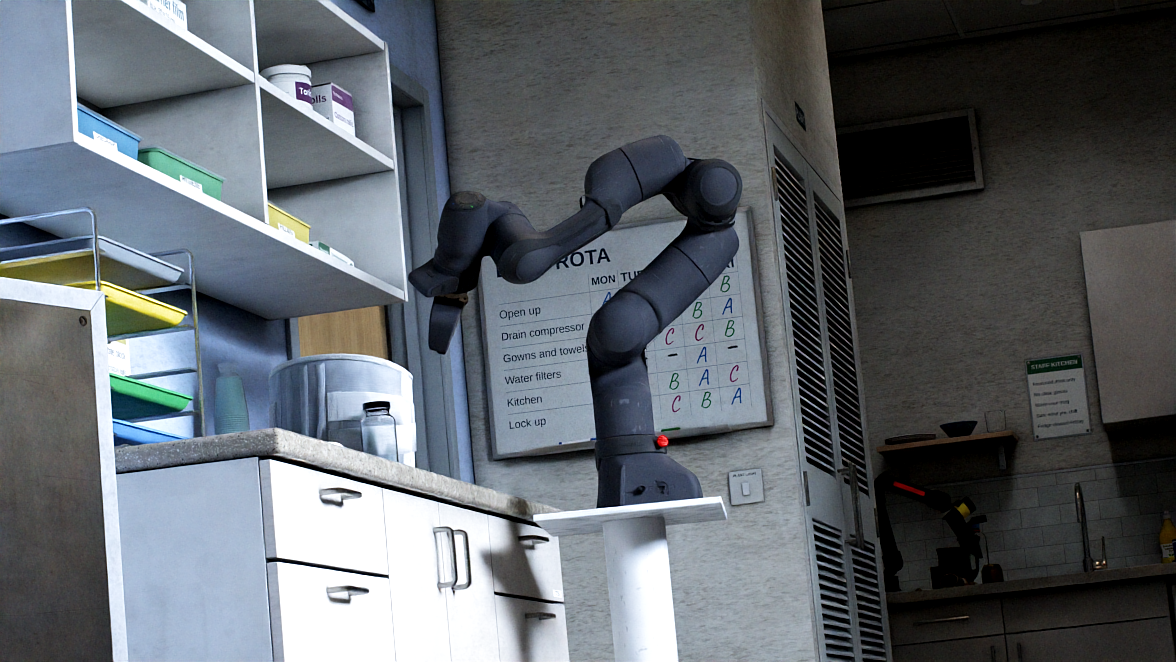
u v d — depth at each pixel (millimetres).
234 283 5075
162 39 4383
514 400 6851
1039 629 9212
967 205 10067
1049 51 10065
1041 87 10054
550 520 4657
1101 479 9792
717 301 6747
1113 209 9922
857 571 7981
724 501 6687
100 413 2376
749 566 6648
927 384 10015
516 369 6861
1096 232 9595
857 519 7287
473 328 6921
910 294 10078
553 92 6952
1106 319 9544
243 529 3748
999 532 9863
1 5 3962
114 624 2345
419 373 6706
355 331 6722
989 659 9243
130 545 3789
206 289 5108
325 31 5324
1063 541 9798
